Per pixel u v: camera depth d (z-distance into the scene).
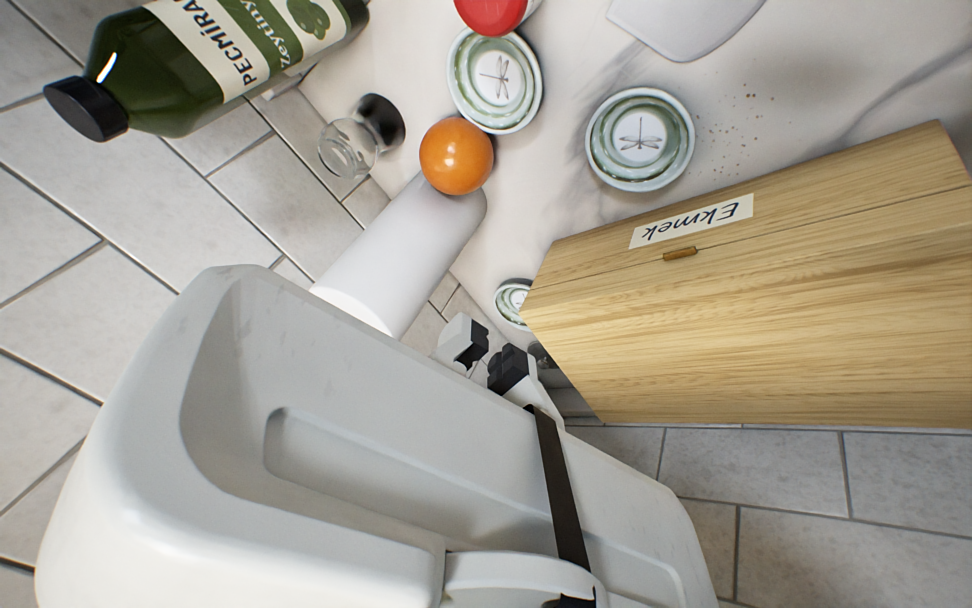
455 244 0.470
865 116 0.324
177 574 0.062
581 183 0.456
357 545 0.073
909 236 0.257
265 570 0.064
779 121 0.346
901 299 0.287
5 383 0.311
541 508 0.124
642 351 0.426
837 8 0.288
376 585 0.071
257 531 0.065
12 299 0.320
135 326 0.366
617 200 0.455
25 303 0.323
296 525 0.069
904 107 0.312
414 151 0.509
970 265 0.257
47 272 0.333
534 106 0.389
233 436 0.079
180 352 0.079
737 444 0.544
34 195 0.334
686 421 0.485
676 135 0.374
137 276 0.371
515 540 0.113
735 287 0.329
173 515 0.061
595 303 0.401
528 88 0.392
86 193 0.356
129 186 0.377
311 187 0.504
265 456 0.084
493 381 0.187
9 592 0.301
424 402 0.119
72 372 0.335
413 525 0.094
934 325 0.292
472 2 0.311
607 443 0.660
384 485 0.098
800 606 0.407
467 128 0.414
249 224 0.446
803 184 0.340
